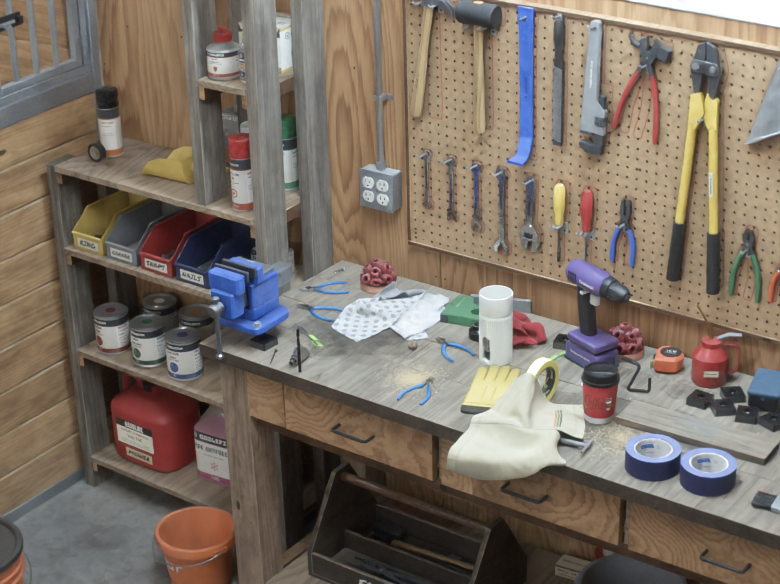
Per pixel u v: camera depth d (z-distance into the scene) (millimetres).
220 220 4658
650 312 3995
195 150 4309
